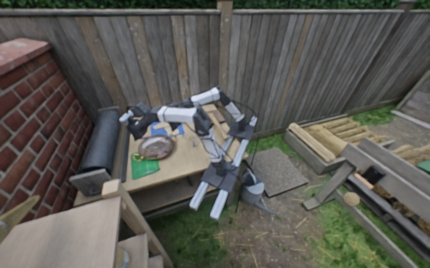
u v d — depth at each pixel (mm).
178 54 1346
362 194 1768
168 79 1443
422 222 1378
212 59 1472
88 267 377
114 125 1223
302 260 1327
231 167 1036
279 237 1454
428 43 2492
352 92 2600
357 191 1795
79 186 856
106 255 395
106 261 386
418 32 2249
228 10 1274
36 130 825
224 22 1316
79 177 824
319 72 2049
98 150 976
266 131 2422
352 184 1864
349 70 2239
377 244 1422
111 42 1146
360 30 1871
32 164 763
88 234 430
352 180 1768
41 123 869
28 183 720
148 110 797
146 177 1021
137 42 1198
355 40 1937
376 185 1649
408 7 1900
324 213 1626
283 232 1486
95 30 1082
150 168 1073
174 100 1590
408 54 2479
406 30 2135
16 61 761
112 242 416
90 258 390
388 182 1016
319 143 2013
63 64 1127
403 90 3160
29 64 866
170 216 1582
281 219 1571
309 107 2430
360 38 1945
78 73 1191
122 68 1269
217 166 902
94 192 832
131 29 1138
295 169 1992
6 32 948
